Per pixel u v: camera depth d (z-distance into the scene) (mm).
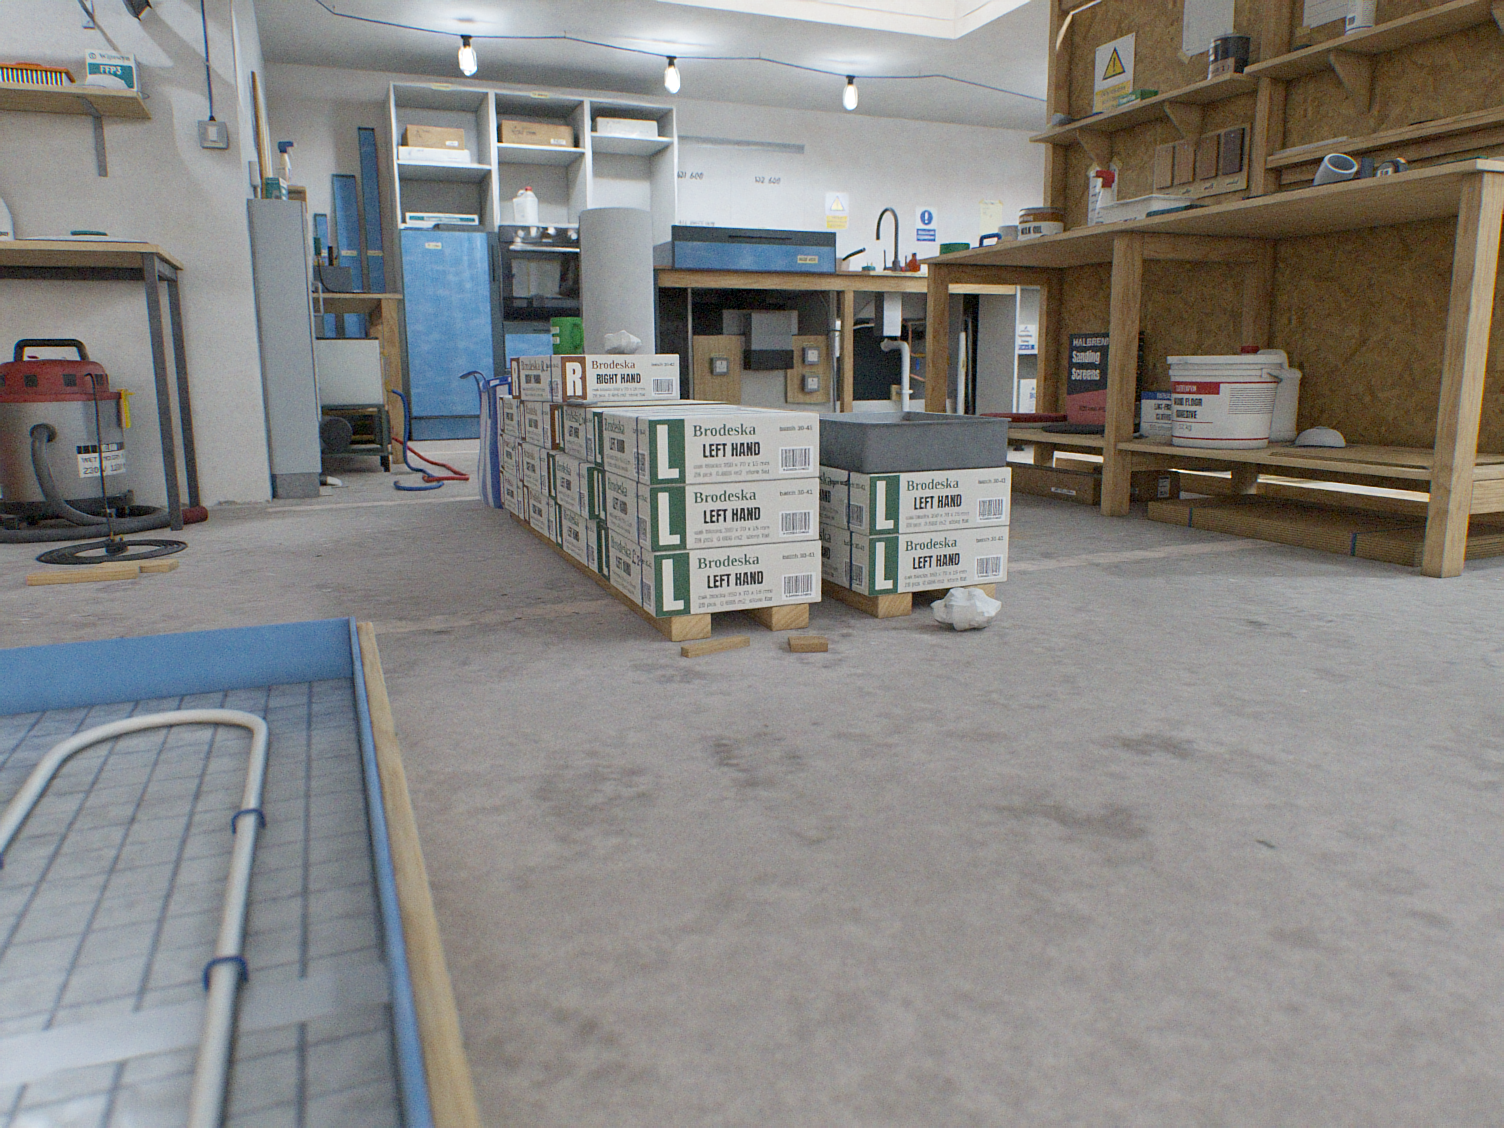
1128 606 1931
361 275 6638
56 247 2721
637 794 1103
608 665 1581
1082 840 986
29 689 1225
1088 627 1781
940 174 8198
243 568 2381
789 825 1025
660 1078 660
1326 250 2978
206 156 3295
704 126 7419
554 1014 727
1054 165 3952
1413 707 1351
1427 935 813
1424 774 1131
